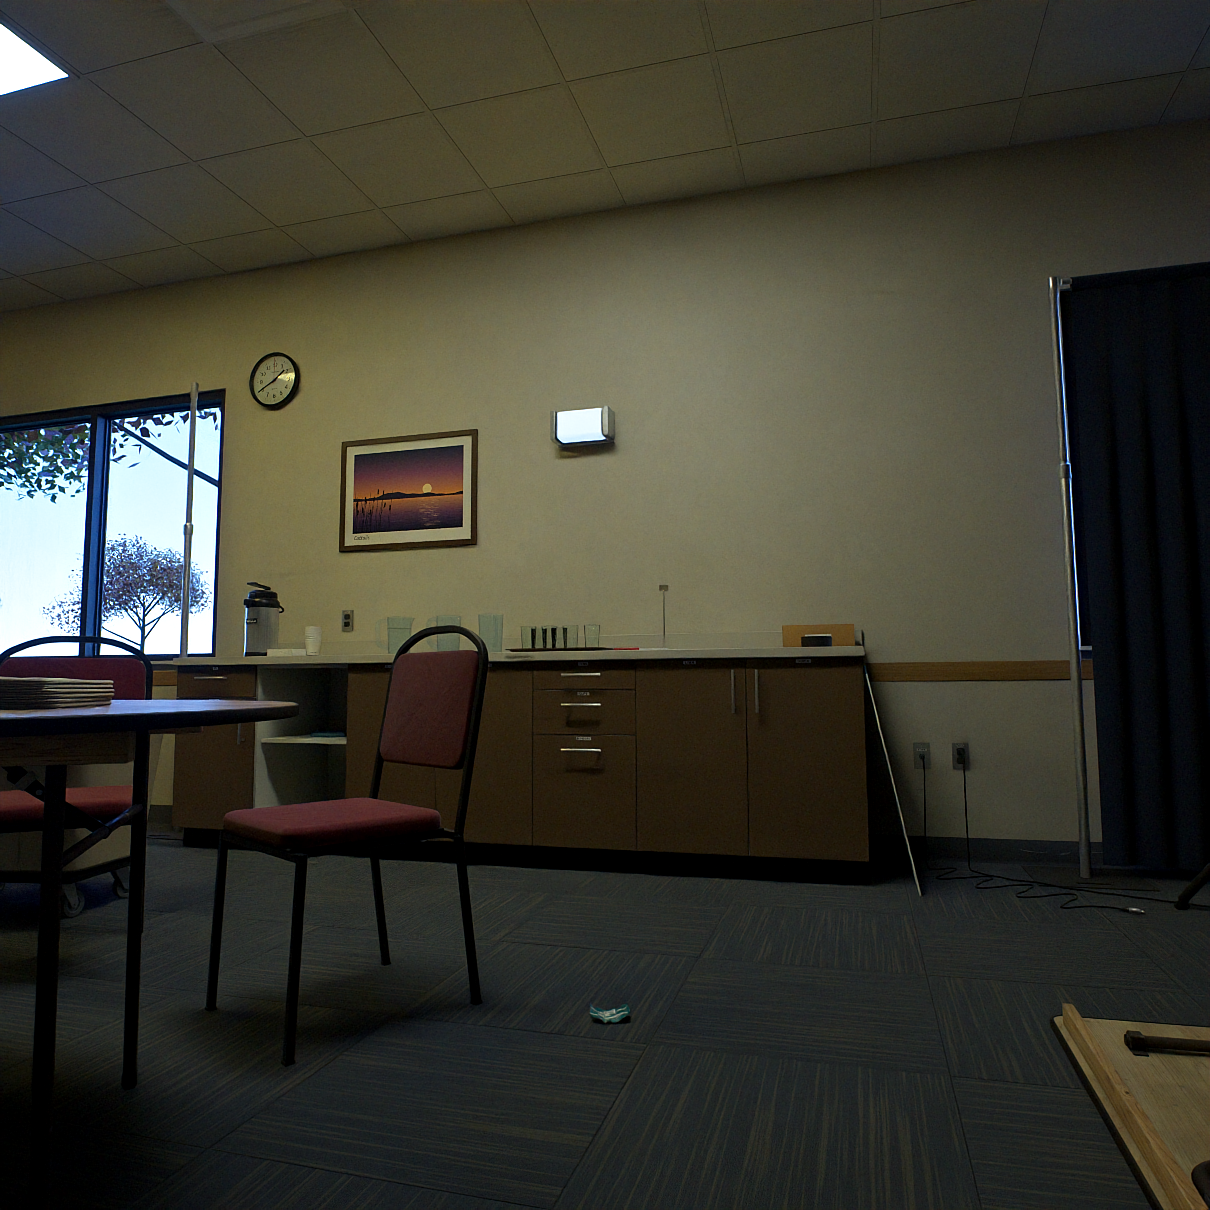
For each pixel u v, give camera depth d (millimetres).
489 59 3323
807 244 4099
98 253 4783
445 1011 2023
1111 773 3328
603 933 2657
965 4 3049
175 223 4484
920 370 3904
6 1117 1511
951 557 3796
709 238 4237
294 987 1751
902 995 2105
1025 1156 1376
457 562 4458
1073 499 3703
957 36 3208
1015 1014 1973
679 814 3420
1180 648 3294
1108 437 3447
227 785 4013
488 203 4334
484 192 4232
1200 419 3349
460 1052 1795
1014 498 3746
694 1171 1347
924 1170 1341
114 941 2578
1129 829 3303
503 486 4424
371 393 4692
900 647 3822
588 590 4248
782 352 4086
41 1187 1071
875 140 3833
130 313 5219
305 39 3205
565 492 4327
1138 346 3444
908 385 3912
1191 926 2656
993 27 3161
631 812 3474
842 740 3274
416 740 2261
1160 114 3647
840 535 3937
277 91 3489
